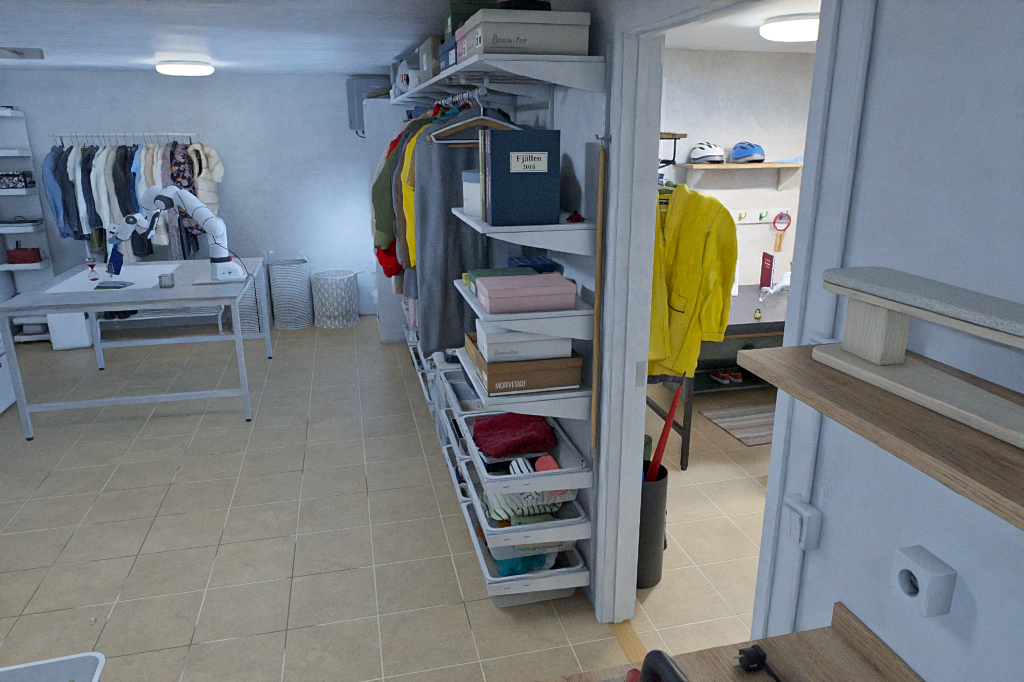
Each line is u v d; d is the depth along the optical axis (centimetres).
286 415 461.1
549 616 270.2
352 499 356.1
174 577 294.3
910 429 80.1
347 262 693.6
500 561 275.9
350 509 346.7
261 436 429.6
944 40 99.0
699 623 266.1
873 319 96.8
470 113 277.3
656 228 279.9
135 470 387.0
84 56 483.4
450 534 325.0
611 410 240.9
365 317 701.9
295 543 318.5
